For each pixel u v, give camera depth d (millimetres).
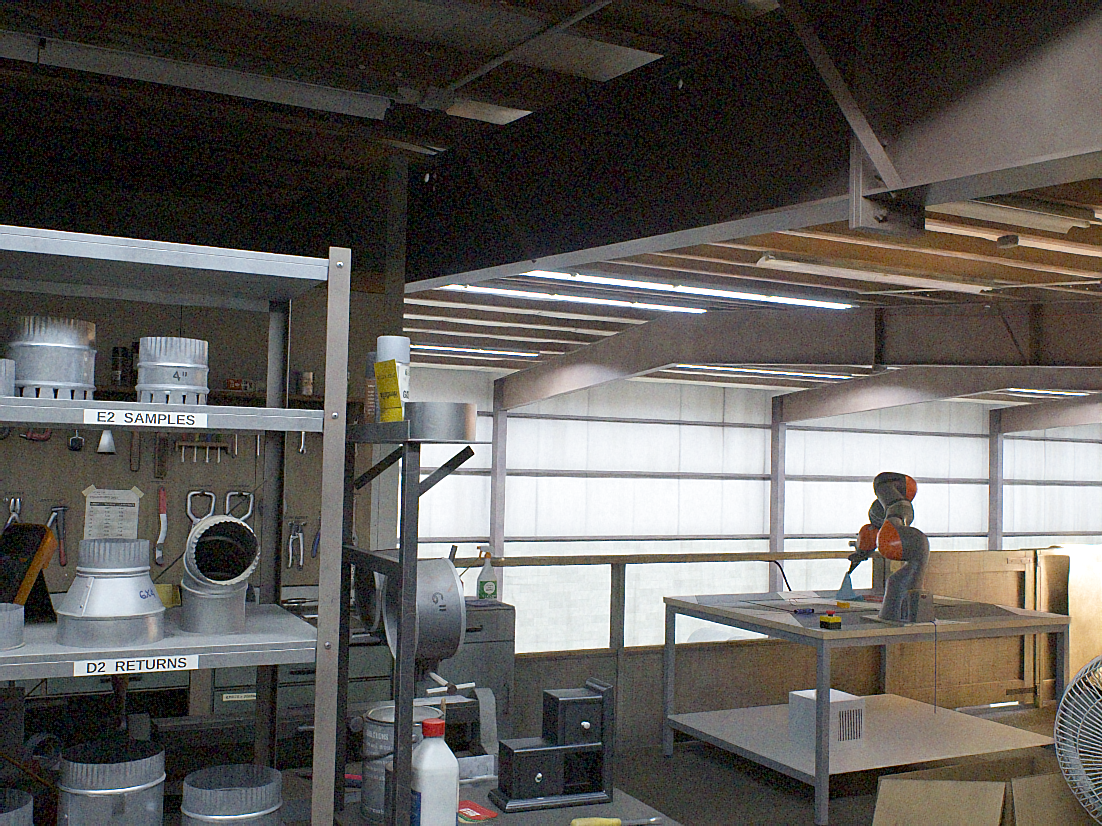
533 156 4531
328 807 1706
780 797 5262
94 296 1982
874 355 12925
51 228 7215
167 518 4900
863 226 2609
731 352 15679
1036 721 6992
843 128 2820
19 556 1822
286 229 7478
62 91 5104
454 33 3877
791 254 8426
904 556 5193
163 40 3653
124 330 4870
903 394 22635
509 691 5105
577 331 18940
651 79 3681
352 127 4897
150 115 5508
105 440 4750
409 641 1792
